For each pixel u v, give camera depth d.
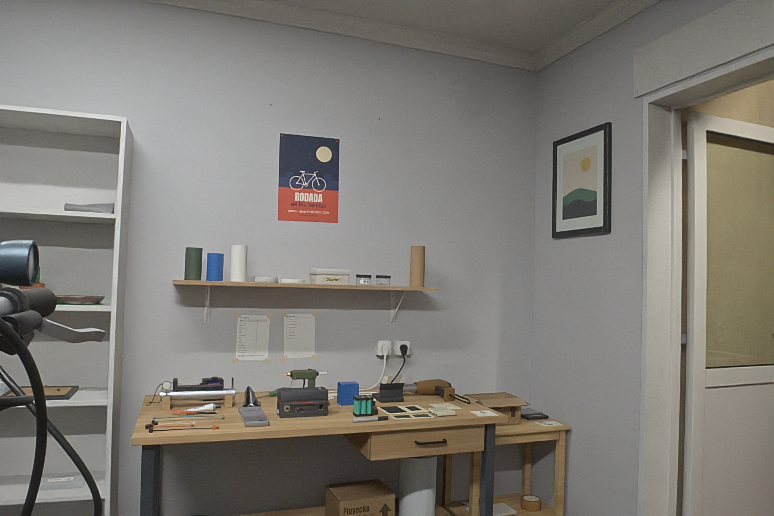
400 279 2.842
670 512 2.336
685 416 2.410
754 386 2.533
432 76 2.941
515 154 3.104
